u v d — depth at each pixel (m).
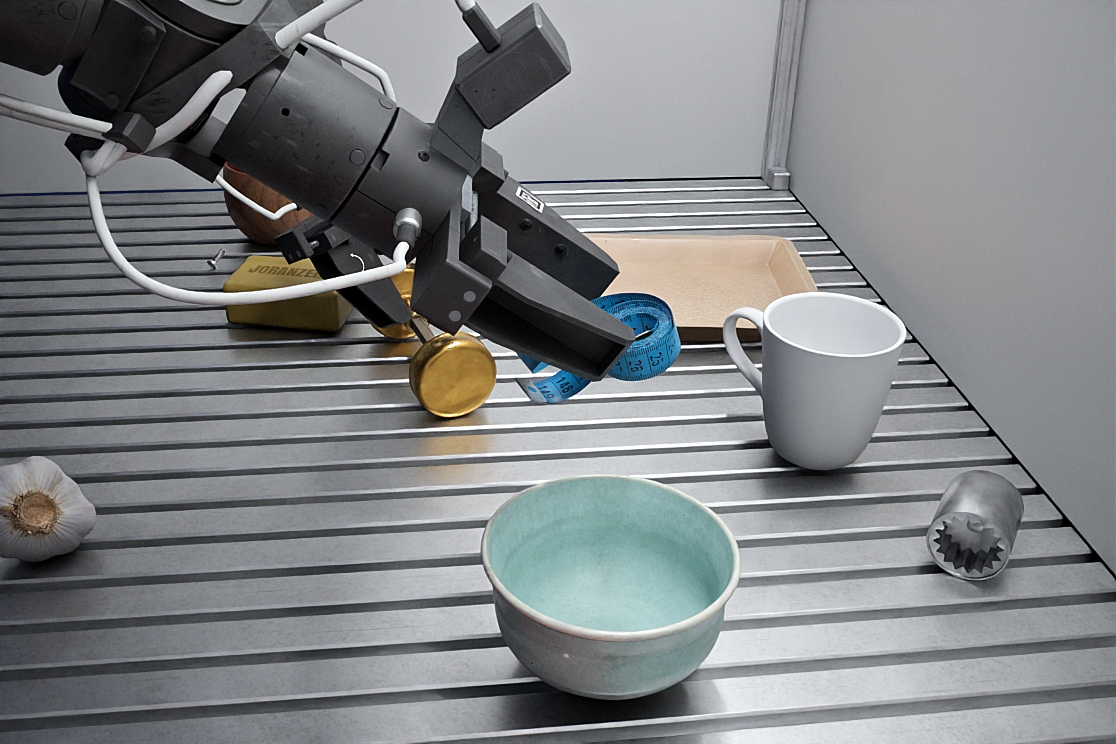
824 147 1.055
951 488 0.644
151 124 0.438
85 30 0.411
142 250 0.989
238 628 0.582
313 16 0.433
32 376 0.803
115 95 0.426
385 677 0.555
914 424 0.770
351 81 0.458
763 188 1.164
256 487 0.689
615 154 1.156
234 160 0.455
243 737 0.520
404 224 0.451
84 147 0.443
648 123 1.144
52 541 0.606
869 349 0.720
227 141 0.446
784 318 0.721
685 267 0.983
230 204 0.979
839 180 1.022
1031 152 0.703
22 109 0.423
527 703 0.543
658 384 0.809
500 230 0.464
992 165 0.751
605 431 0.753
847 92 0.994
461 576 0.622
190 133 0.461
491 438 0.743
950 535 0.645
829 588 0.621
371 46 1.072
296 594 0.606
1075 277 0.662
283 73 0.439
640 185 1.158
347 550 0.639
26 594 0.600
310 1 0.759
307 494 0.685
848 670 0.567
